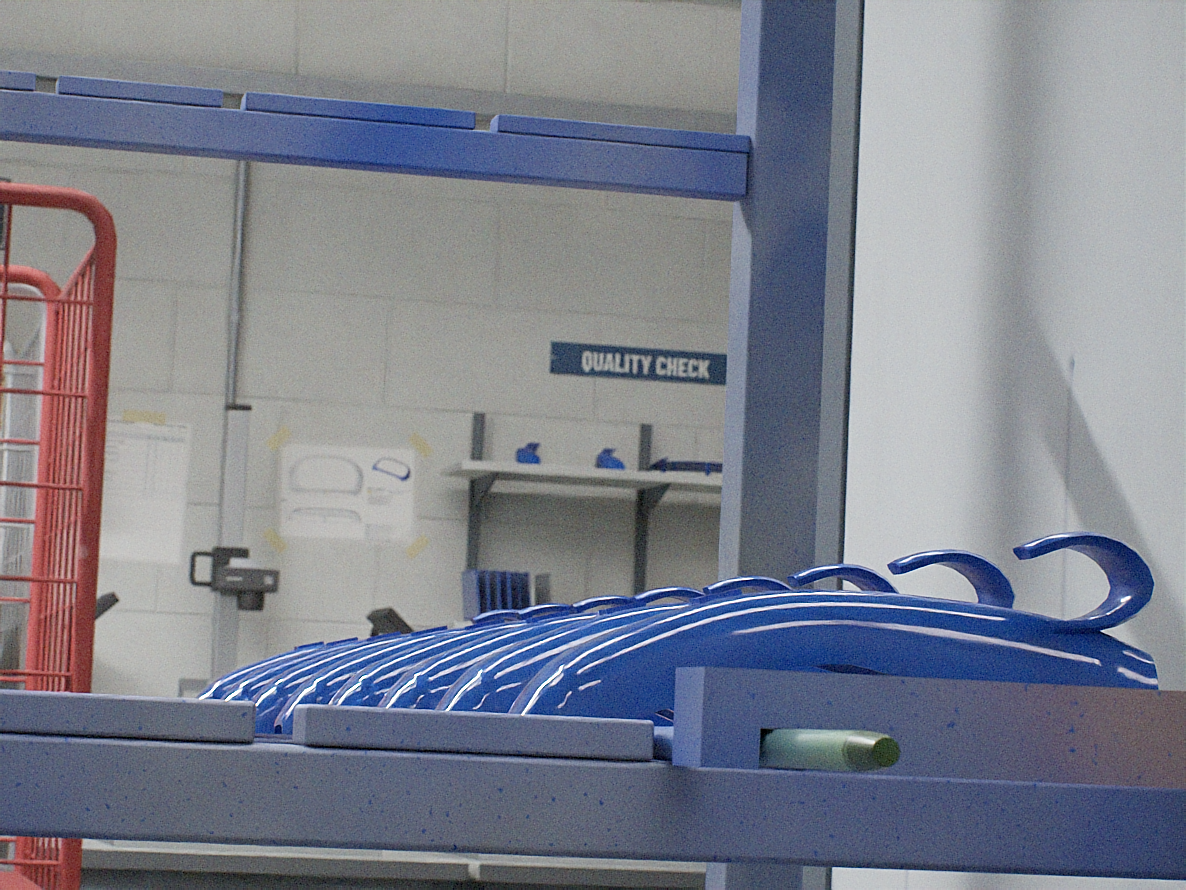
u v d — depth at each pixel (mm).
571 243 7181
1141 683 860
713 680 680
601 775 756
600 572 7141
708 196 1702
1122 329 1490
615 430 7172
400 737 746
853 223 1879
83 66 6921
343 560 7017
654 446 7189
